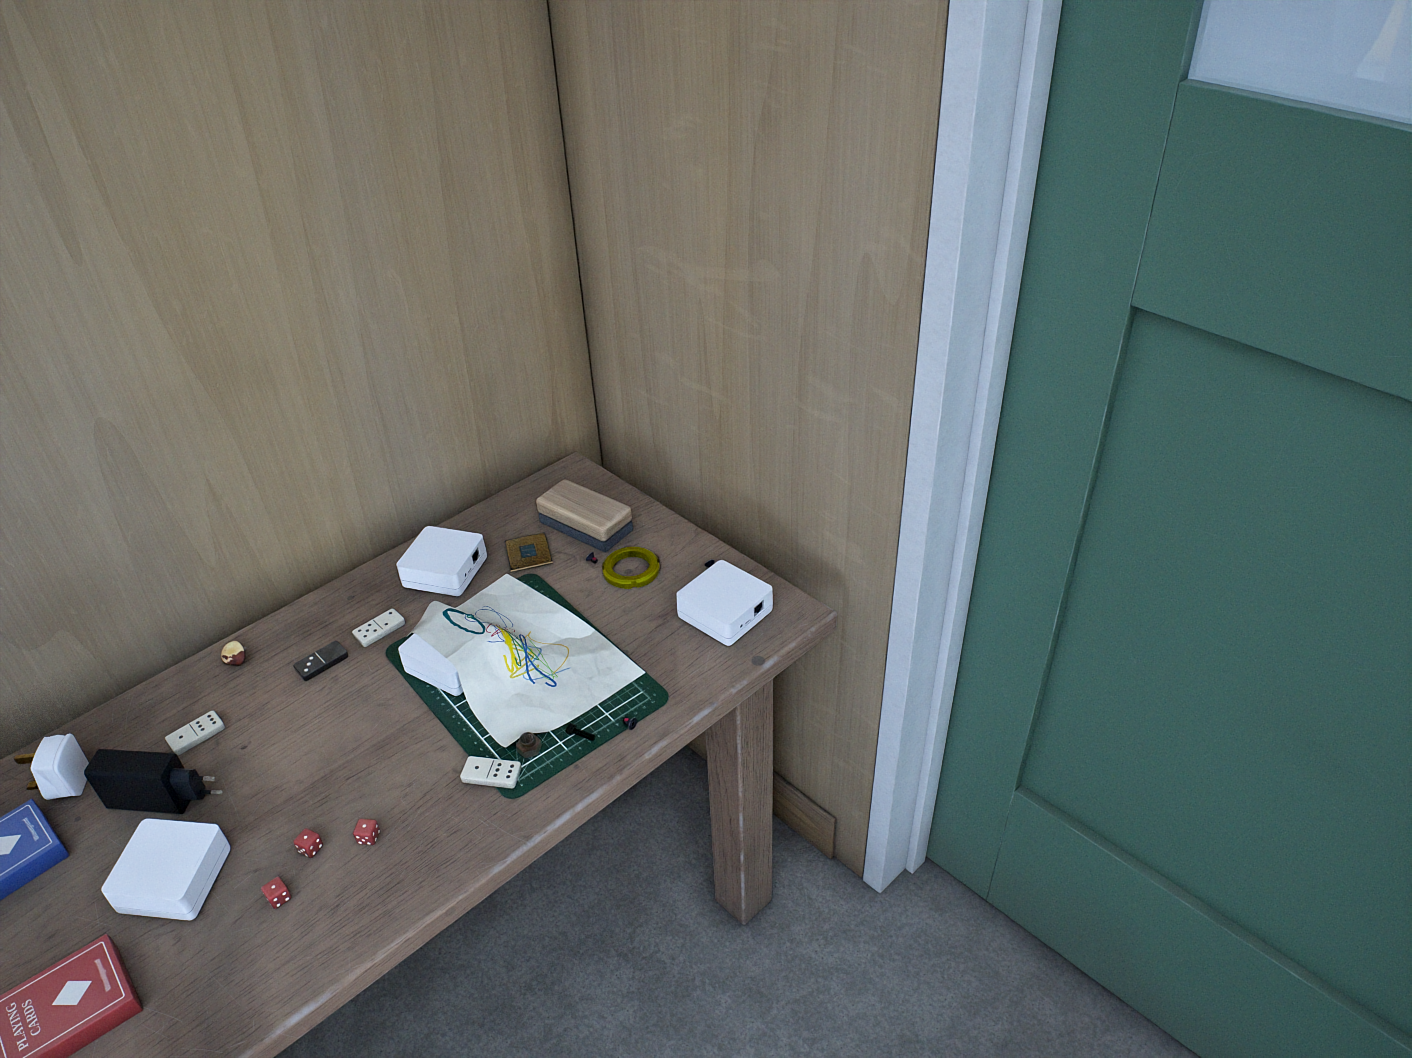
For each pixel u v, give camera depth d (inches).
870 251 33.39
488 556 43.30
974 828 49.53
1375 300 25.80
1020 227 31.88
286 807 33.39
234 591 40.83
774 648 38.34
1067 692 41.44
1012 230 31.61
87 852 32.18
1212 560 33.64
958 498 38.33
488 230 41.94
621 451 51.10
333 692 37.43
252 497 39.62
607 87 39.14
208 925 30.02
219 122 32.78
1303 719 33.74
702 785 58.56
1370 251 25.35
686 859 54.74
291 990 28.34
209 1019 27.70
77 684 37.67
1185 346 30.91
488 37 38.14
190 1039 27.25
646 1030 47.45
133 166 31.53
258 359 37.35
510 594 41.17
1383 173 24.31
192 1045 27.12
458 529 44.86
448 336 42.84
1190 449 32.39
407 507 45.23
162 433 35.97
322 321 38.51
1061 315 33.01
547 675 37.56
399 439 43.36
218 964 29.01
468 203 40.72
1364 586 30.08
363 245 38.33
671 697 36.62
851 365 36.49
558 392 48.60
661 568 42.23
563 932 51.61
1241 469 31.38
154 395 35.18
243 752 35.31
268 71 33.15
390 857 31.75
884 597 41.16
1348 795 33.73
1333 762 33.60
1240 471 31.44
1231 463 31.54
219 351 36.17
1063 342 33.43
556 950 50.84
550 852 55.41
